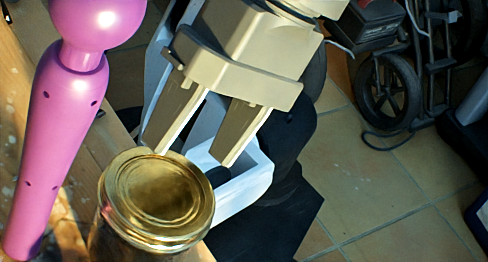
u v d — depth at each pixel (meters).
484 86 2.255
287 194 1.803
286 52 0.662
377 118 2.303
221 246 1.688
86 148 0.803
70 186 0.769
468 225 2.218
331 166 2.181
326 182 2.140
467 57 2.448
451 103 2.517
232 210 1.623
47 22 0.887
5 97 0.806
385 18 2.169
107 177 0.677
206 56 0.622
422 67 2.329
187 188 0.700
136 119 1.818
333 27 2.204
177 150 1.515
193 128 1.387
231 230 1.721
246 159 1.633
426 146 2.355
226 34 0.632
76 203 0.760
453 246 2.152
